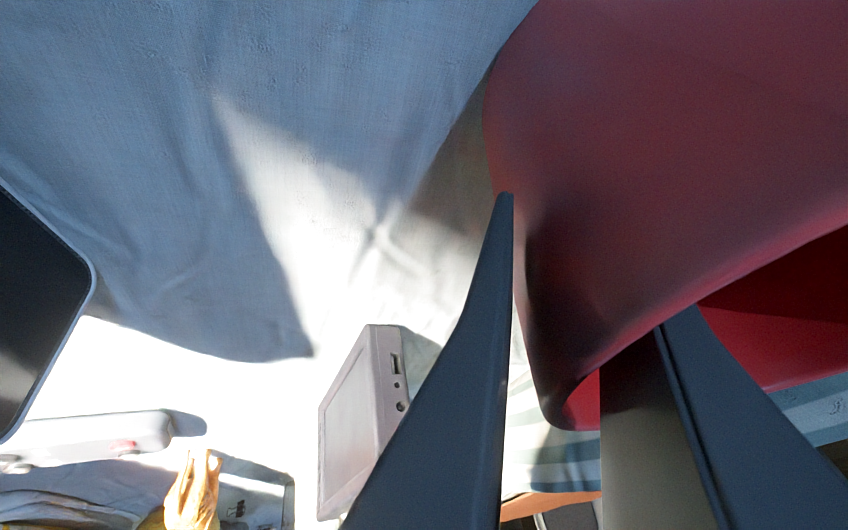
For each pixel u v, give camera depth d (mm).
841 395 113
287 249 157
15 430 108
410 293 202
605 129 57
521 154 79
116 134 107
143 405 242
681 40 53
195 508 305
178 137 111
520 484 204
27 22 85
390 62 106
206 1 87
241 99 106
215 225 139
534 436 198
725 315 111
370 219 153
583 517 2418
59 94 97
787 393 119
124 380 214
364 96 112
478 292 54
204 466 321
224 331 195
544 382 64
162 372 215
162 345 194
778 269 105
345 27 97
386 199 146
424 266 185
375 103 115
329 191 138
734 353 107
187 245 144
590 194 55
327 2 92
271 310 189
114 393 223
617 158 53
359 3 93
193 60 96
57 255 126
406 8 96
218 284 166
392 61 106
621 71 59
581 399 95
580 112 63
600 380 73
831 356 96
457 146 133
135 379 215
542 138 72
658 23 59
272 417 304
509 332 67
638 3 65
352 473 200
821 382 114
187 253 148
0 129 101
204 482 317
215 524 437
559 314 58
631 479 57
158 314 174
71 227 128
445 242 174
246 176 126
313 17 94
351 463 204
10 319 109
